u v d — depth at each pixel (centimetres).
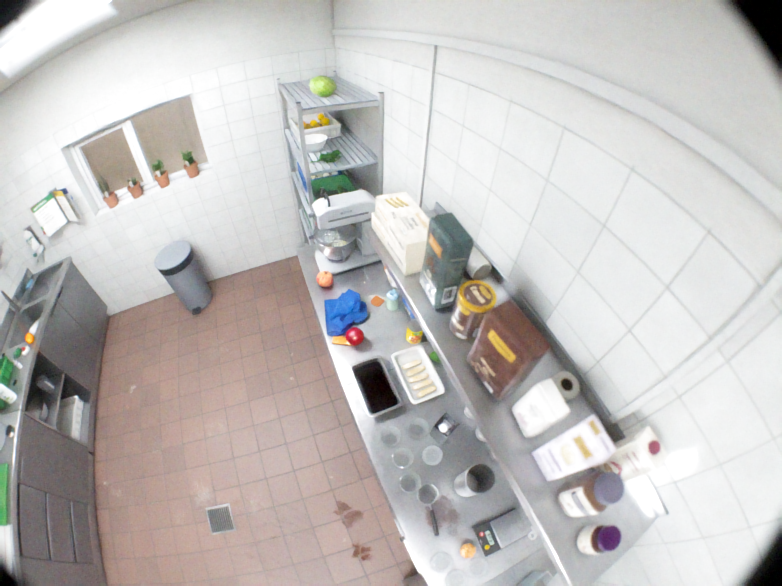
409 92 117.0
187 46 138.8
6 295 136.4
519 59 58.8
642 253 50.3
